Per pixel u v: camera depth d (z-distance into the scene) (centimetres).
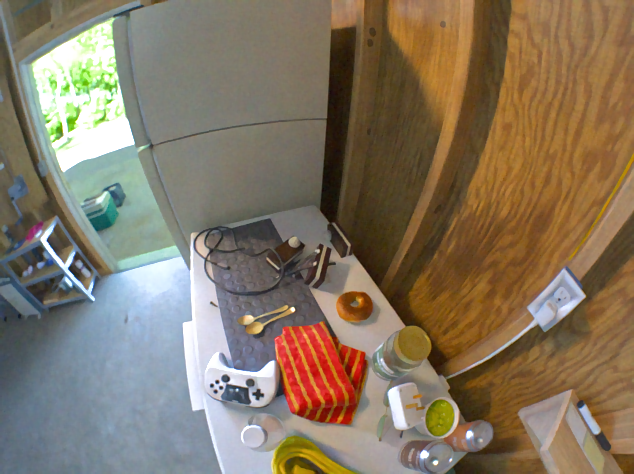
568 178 16.6
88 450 46.9
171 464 62.0
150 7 25.8
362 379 39.0
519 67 17.3
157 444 69.3
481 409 40.0
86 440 51.7
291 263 64.5
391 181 72.1
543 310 18.6
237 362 42.1
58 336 101.7
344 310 49.7
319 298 55.7
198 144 61.3
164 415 84.3
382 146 70.8
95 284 149.7
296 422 33.1
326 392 34.3
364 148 78.5
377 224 87.3
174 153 59.8
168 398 92.8
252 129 64.9
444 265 57.0
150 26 30.3
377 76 58.8
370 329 48.4
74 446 43.2
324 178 124.8
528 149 24.3
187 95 49.7
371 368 41.1
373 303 54.0
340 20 60.5
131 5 46.6
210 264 64.4
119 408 79.2
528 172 26.1
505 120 27.2
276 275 61.0
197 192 72.3
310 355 40.9
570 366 14.2
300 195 90.8
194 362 43.1
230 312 51.7
